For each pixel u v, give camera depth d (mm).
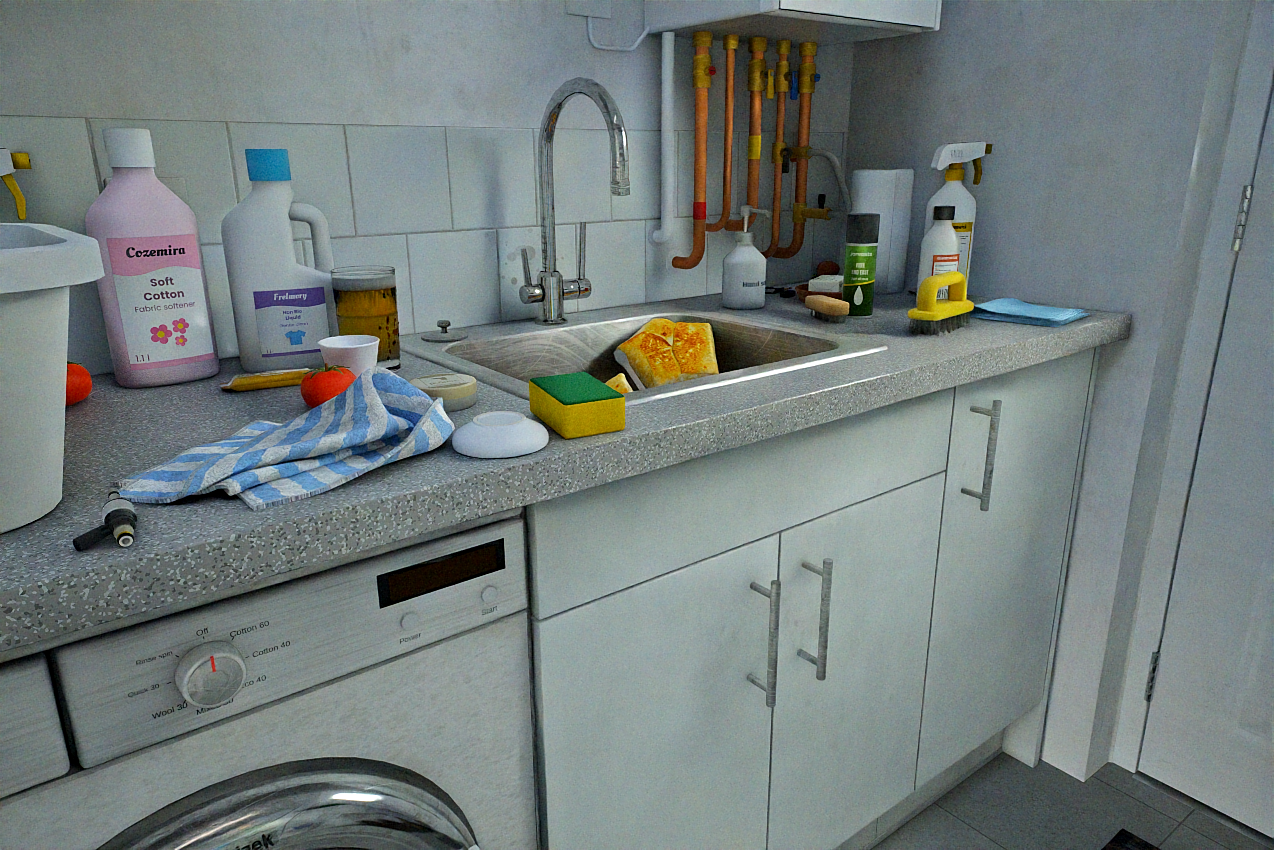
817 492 1097
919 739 1413
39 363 609
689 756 1061
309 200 1189
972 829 1568
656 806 1044
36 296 591
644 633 963
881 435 1153
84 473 748
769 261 1758
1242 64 1361
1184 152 1354
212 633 677
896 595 1268
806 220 1800
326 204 1204
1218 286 1439
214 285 1142
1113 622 1594
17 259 556
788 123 1718
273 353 1078
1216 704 1566
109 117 1041
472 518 743
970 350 1187
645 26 1451
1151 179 1396
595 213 1478
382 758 803
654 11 1428
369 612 755
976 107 1599
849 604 1199
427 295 1325
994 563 1430
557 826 949
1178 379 1510
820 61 1732
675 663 1006
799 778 1221
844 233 1883
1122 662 1668
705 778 1090
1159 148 1379
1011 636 1531
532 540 846
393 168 1249
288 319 1076
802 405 977
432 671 814
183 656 667
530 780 922
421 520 713
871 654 1263
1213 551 1521
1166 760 1655
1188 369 1496
